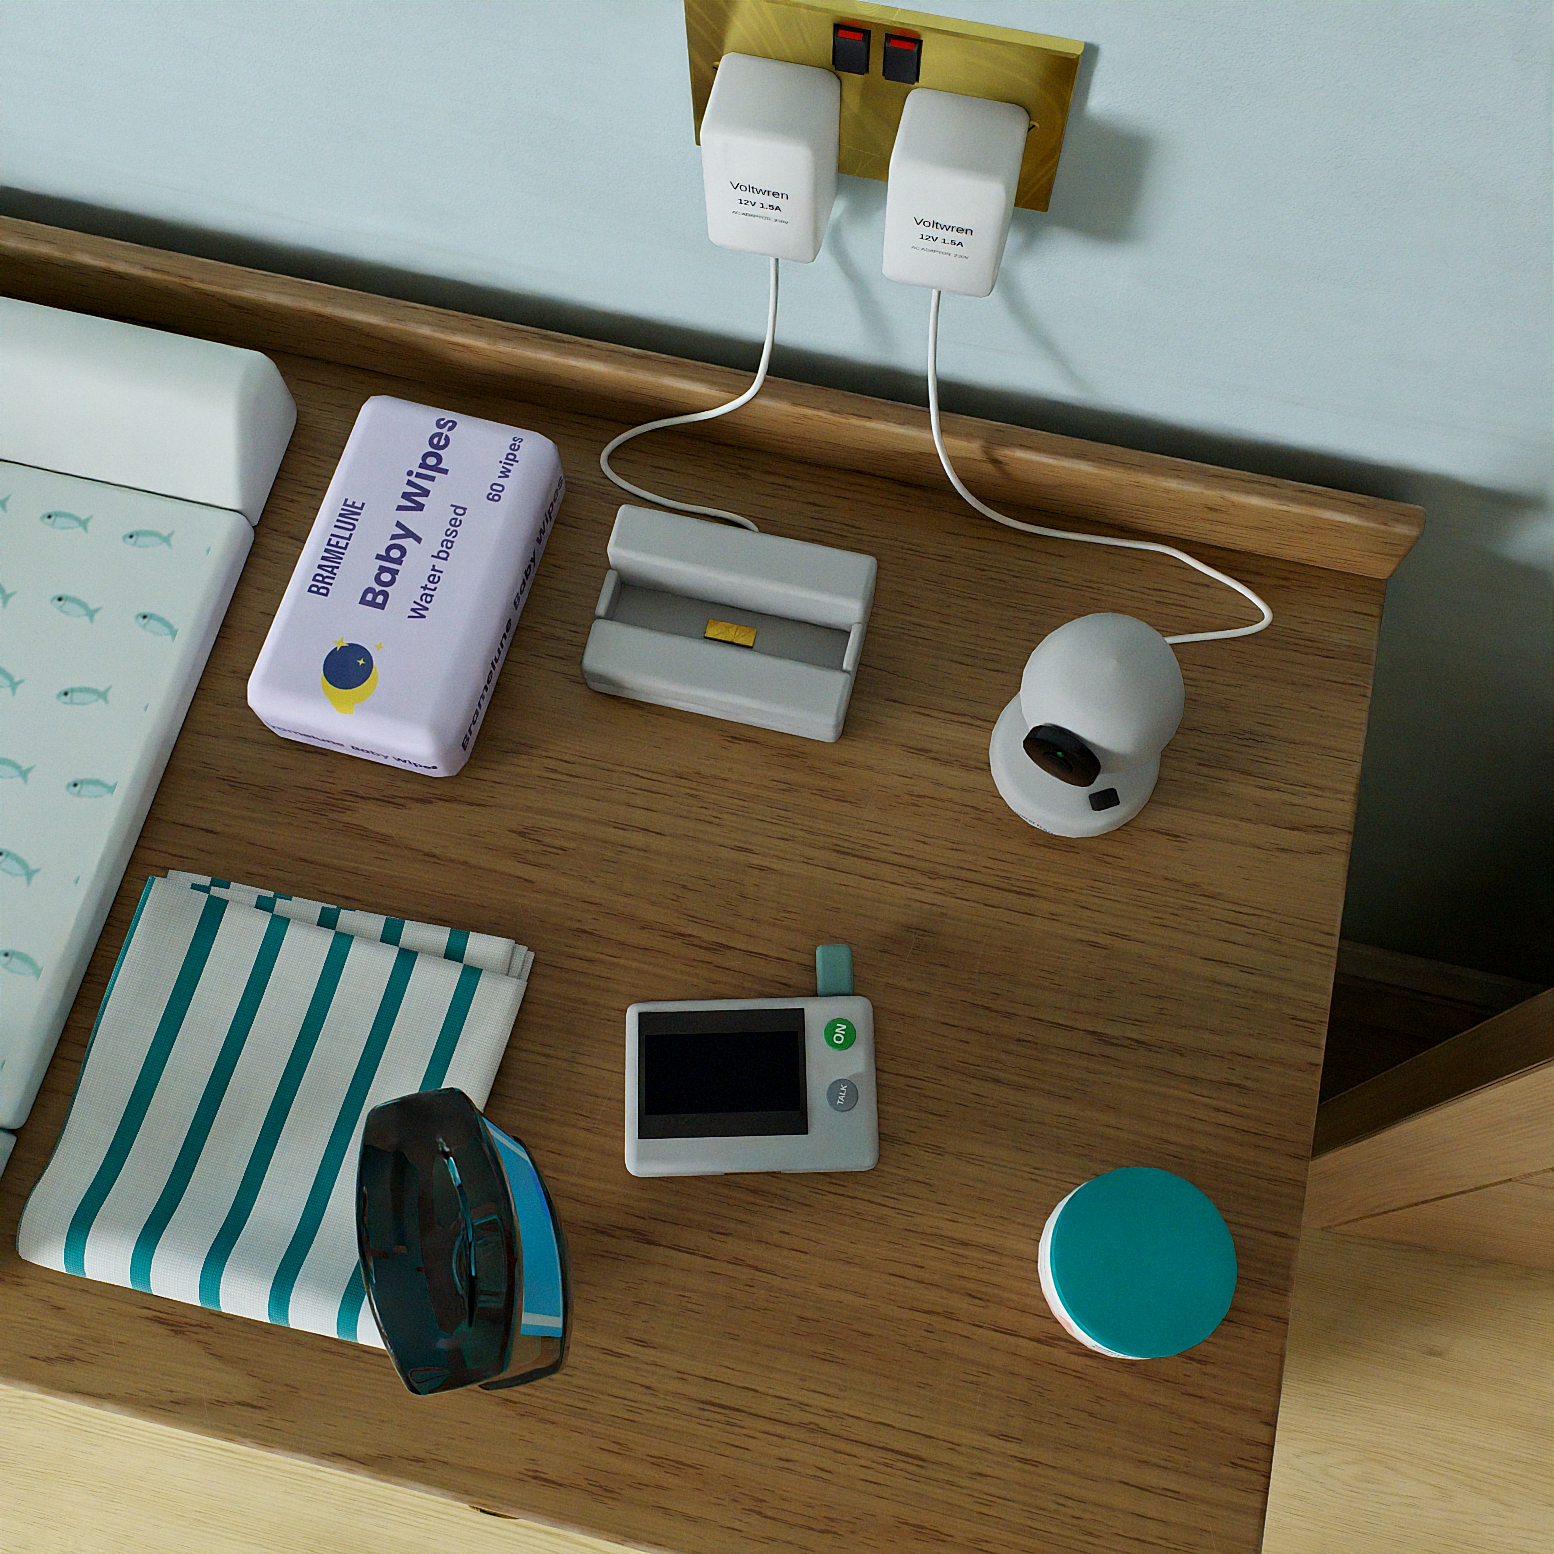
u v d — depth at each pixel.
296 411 0.840
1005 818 0.775
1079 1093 0.732
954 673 0.799
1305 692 0.794
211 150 0.779
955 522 0.826
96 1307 0.706
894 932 0.757
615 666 0.769
